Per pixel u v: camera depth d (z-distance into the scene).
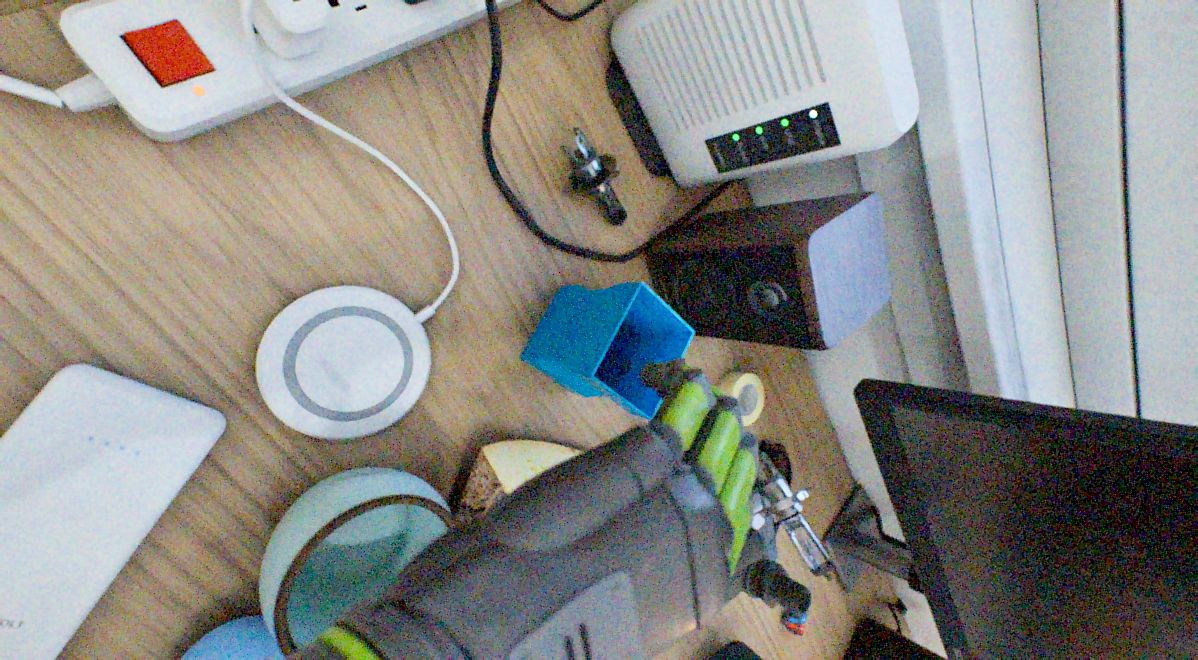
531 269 0.405
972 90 0.379
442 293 0.359
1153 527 0.255
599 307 0.360
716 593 0.179
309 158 0.314
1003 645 0.380
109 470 0.265
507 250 0.391
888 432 0.327
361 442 0.344
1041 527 0.297
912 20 0.356
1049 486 0.278
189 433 0.280
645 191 0.466
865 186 0.468
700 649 0.562
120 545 0.270
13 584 0.251
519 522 0.148
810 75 0.333
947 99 0.368
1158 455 0.234
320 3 0.250
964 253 0.419
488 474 0.348
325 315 0.316
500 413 0.400
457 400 0.379
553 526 0.149
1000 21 0.391
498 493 0.336
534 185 0.400
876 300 0.404
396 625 0.129
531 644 0.137
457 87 0.360
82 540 0.263
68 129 0.260
